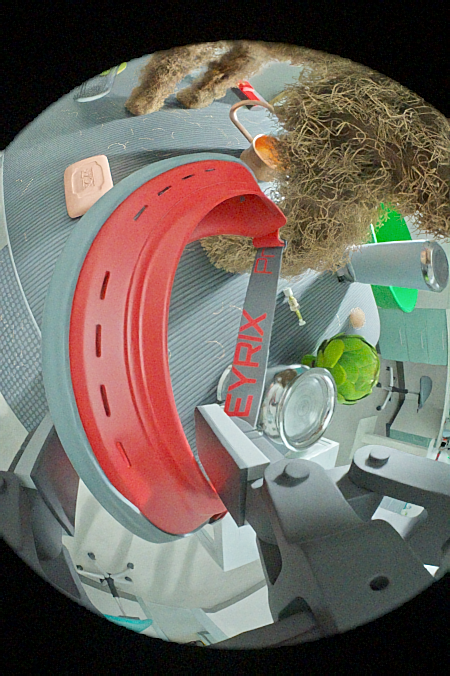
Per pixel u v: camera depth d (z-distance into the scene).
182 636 1.053
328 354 0.314
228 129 0.296
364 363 0.292
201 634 1.163
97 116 0.162
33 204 0.159
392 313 1.747
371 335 0.544
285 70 0.658
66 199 0.175
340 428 1.956
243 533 0.472
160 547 1.092
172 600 1.088
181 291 0.291
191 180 0.063
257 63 0.113
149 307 0.050
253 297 0.139
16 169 0.114
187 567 1.200
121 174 0.223
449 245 1.300
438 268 0.230
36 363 0.759
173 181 0.058
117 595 0.565
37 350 0.761
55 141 0.139
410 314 1.597
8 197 0.126
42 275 0.191
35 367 0.756
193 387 0.308
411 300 0.961
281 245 0.128
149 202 0.053
